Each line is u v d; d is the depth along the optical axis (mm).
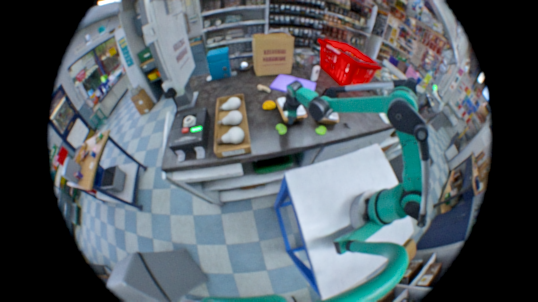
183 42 437
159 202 1034
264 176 814
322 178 395
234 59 2211
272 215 1078
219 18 1467
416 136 105
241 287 633
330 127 555
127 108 2055
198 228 950
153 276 247
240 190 1097
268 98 658
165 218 944
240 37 1851
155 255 414
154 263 347
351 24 1685
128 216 818
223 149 478
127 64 1195
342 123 572
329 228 301
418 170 131
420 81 681
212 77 760
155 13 188
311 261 246
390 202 194
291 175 403
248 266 778
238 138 456
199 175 458
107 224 596
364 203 294
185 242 839
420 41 1843
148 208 961
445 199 591
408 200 147
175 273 421
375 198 252
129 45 948
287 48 674
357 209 289
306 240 285
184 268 542
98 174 780
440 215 543
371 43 2155
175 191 1139
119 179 833
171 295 216
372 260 209
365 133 547
